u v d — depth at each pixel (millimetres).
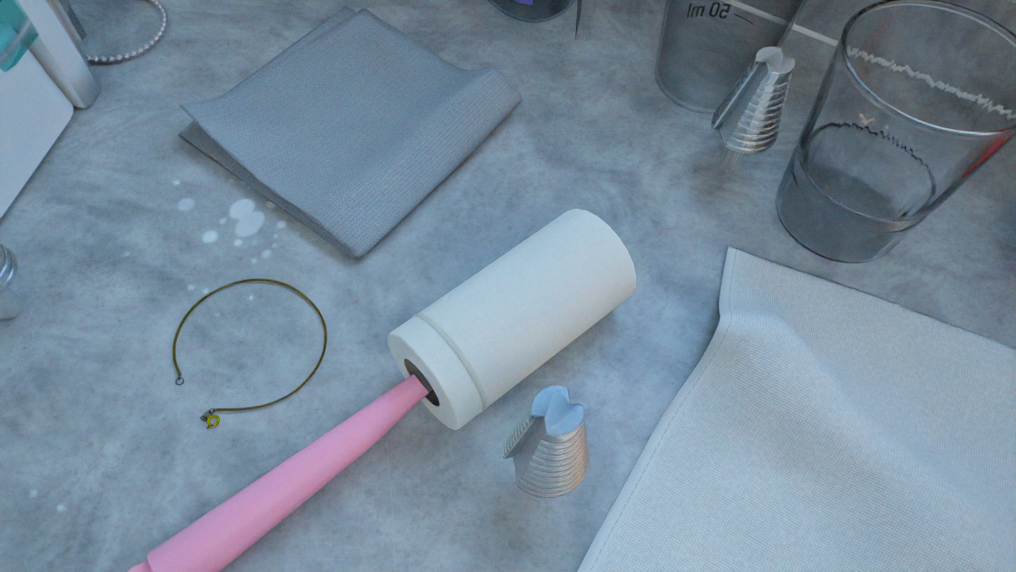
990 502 299
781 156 405
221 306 343
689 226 378
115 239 359
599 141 405
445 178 387
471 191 384
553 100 420
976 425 326
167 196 374
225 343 333
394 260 360
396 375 329
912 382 335
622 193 387
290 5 451
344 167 374
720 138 410
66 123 389
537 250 311
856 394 319
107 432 310
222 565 273
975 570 279
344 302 347
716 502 303
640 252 368
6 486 297
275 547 289
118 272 350
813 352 318
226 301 344
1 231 359
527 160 396
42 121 373
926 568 283
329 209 357
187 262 354
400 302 348
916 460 297
